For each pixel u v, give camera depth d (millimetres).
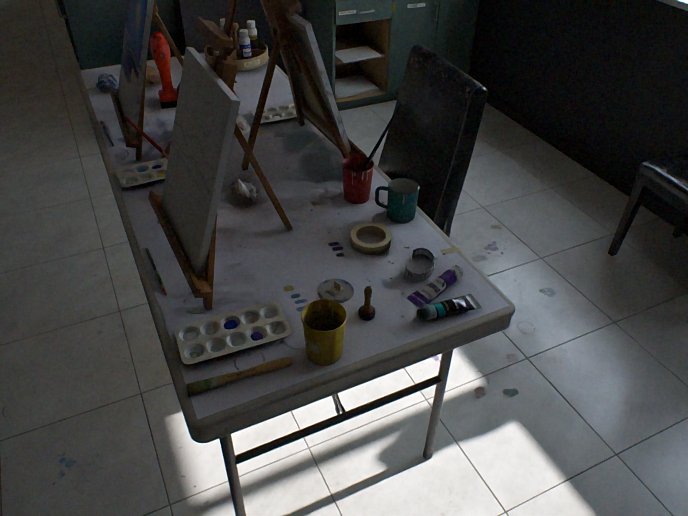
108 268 2520
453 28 3691
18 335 2210
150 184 1685
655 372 2137
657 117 2780
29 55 4365
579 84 3155
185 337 1221
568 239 2749
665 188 2285
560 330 2291
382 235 1510
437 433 1918
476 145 3438
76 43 3365
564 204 2976
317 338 1122
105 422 1923
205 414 1085
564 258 2638
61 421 1923
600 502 1746
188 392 1114
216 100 1145
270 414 1138
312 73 1645
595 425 1955
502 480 1794
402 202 1516
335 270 1409
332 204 1627
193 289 1240
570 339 2255
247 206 1610
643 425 1959
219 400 1110
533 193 3050
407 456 1851
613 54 2909
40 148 3300
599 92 3049
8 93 3848
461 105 1777
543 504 1737
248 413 1100
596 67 3024
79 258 2566
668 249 2706
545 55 3322
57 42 4585
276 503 1722
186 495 1735
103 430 1900
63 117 3600
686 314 2376
